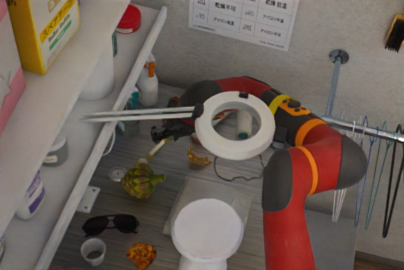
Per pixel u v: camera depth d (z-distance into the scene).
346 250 2.337
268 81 1.983
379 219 2.468
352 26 1.759
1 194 0.907
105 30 1.145
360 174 1.320
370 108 1.999
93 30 1.140
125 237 1.684
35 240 1.244
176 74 2.030
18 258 1.216
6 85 0.954
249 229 1.762
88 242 1.610
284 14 1.764
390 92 1.930
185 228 1.351
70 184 1.335
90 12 1.167
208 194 1.788
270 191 1.238
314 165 1.253
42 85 1.042
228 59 1.939
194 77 2.026
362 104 1.991
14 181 0.924
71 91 1.045
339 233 2.377
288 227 1.219
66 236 1.658
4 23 0.906
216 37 1.877
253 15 1.786
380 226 2.505
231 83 1.587
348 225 2.406
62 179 1.339
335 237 2.363
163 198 1.777
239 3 1.761
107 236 1.677
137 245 1.656
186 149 1.896
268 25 1.804
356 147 1.331
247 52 1.903
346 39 1.799
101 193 1.754
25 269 1.205
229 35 1.859
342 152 1.301
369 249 2.652
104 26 1.151
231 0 1.758
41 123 0.995
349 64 1.870
